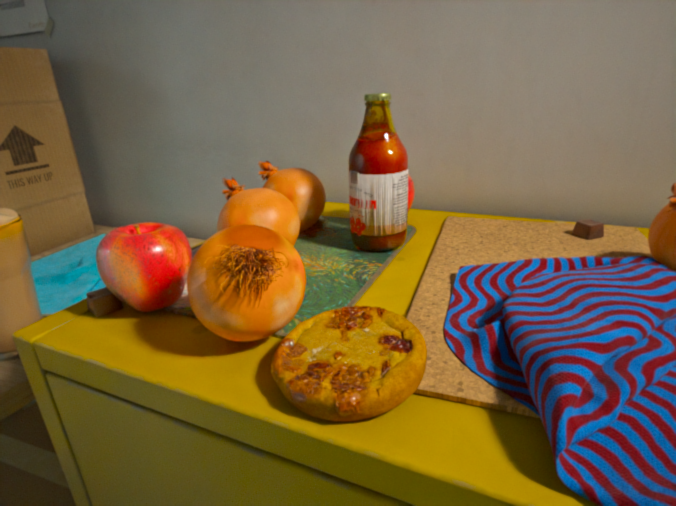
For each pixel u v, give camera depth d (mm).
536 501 192
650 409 228
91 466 371
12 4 846
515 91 536
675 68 465
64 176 841
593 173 532
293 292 294
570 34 493
